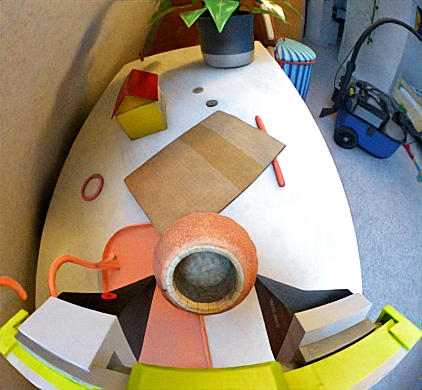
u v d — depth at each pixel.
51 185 0.339
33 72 0.128
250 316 0.165
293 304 0.062
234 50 0.340
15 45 0.060
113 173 0.286
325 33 1.549
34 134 0.204
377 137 0.675
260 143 0.249
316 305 0.057
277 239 0.200
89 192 0.277
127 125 0.280
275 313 0.070
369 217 0.702
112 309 0.058
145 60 0.535
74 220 0.257
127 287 0.084
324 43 1.716
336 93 0.806
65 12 0.104
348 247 0.176
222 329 0.162
